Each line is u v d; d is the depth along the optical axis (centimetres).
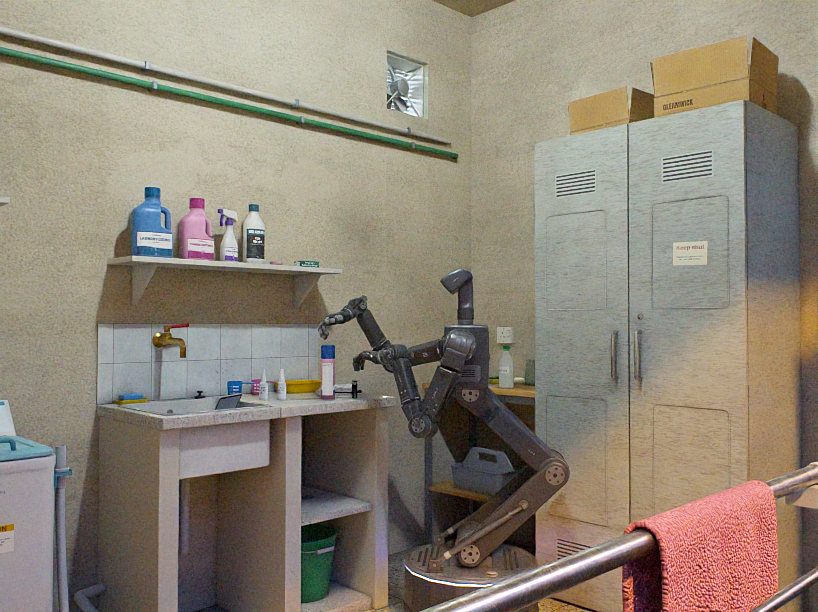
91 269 277.3
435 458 402.3
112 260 278.1
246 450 265.5
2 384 255.9
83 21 276.7
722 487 265.9
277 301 333.9
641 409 288.8
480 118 422.0
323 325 302.8
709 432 269.6
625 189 295.3
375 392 373.3
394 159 384.8
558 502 315.1
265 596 283.9
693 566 62.4
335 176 357.8
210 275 311.1
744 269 261.8
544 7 391.9
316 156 350.2
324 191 353.1
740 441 261.7
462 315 292.4
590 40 371.7
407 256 390.2
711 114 271.1
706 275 271.4
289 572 276.1
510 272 404.9
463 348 268.4
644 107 319.4
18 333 259.7
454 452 412.8
